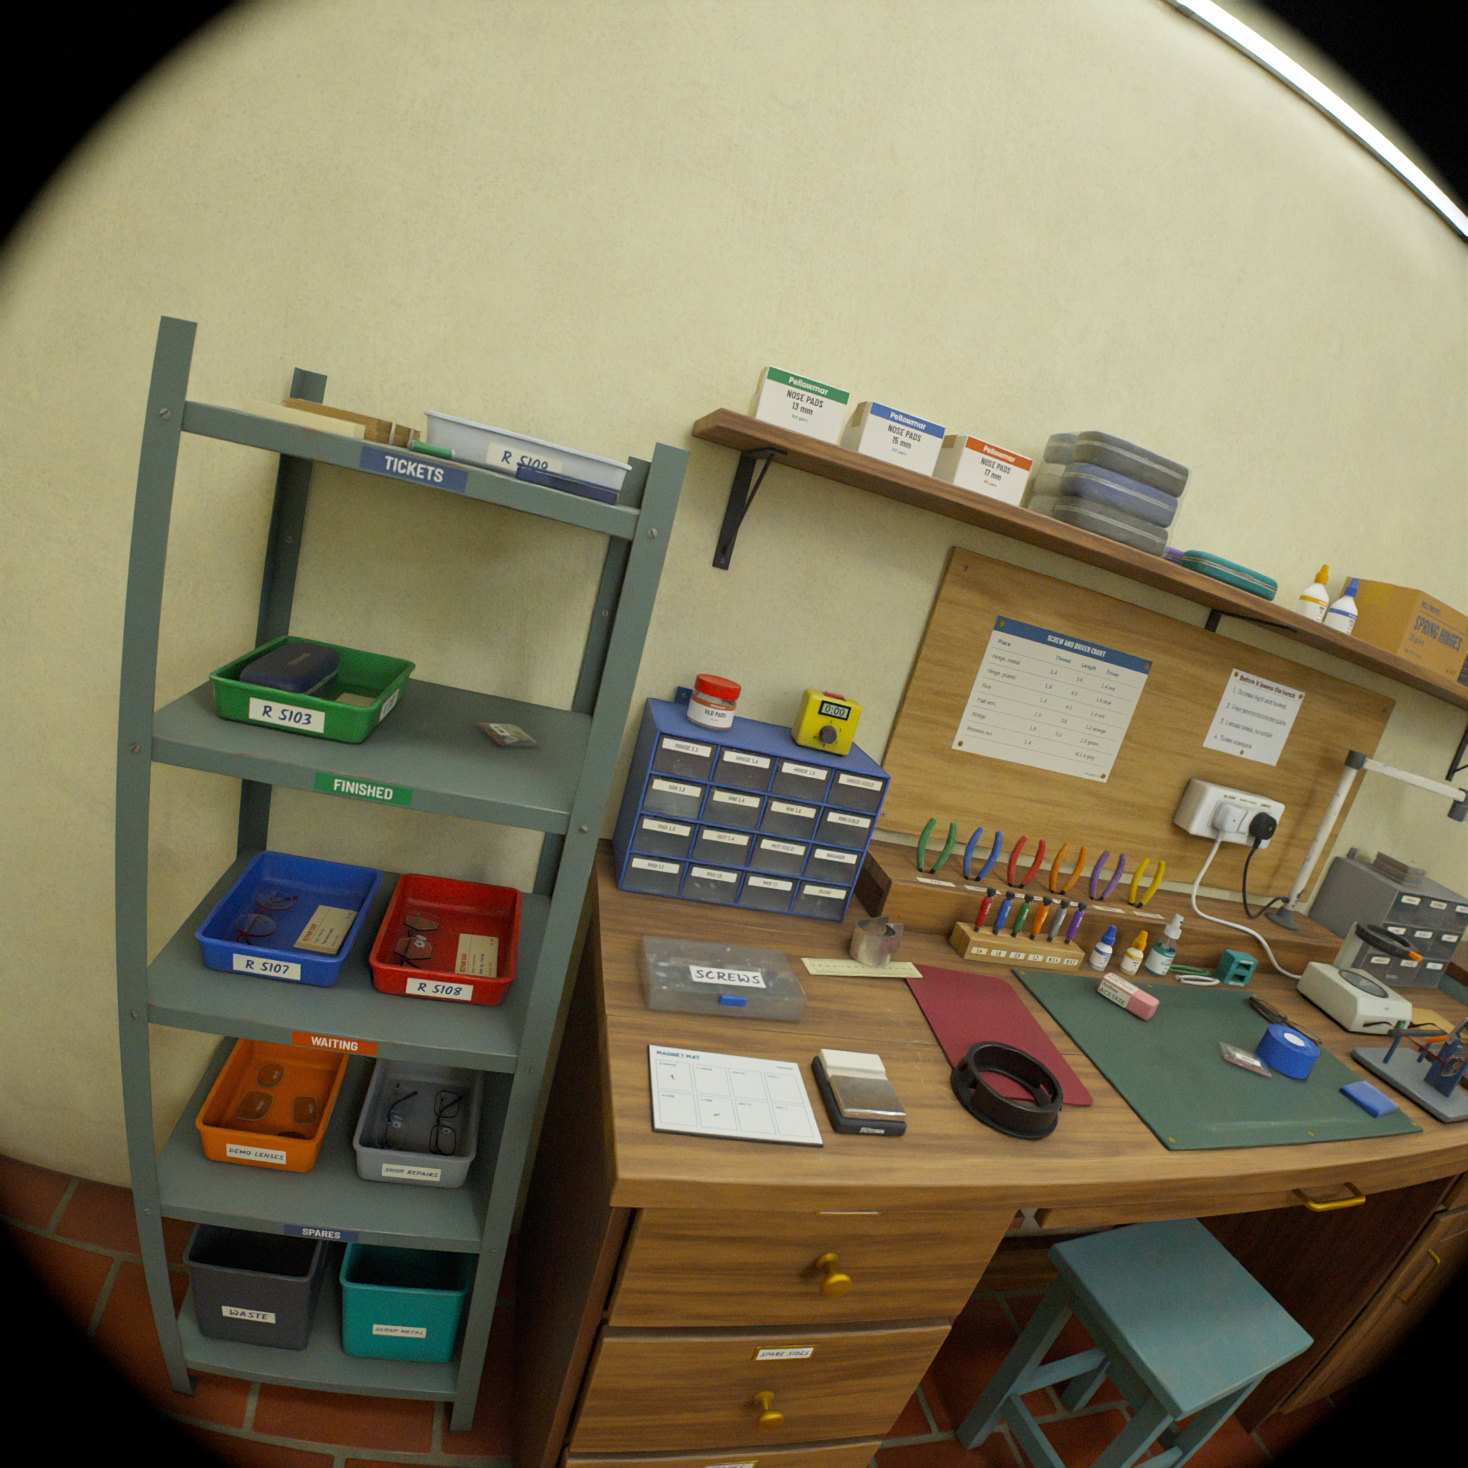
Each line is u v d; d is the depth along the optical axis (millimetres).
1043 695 1187
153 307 801
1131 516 963
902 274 969
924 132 918
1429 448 1226
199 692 743
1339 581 1265
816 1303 710
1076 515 954
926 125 916
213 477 875
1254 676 1266
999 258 987
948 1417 1176
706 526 1018
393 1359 956
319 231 819
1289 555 1225
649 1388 705
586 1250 718
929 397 1026
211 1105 856
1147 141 972
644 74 836
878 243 951
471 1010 840
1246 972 1214
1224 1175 736
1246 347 1097
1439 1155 863
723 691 972
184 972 750
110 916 1003
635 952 860
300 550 922
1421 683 1200
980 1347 1327
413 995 828
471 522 956
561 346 916
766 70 860
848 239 943
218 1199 796
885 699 1150
